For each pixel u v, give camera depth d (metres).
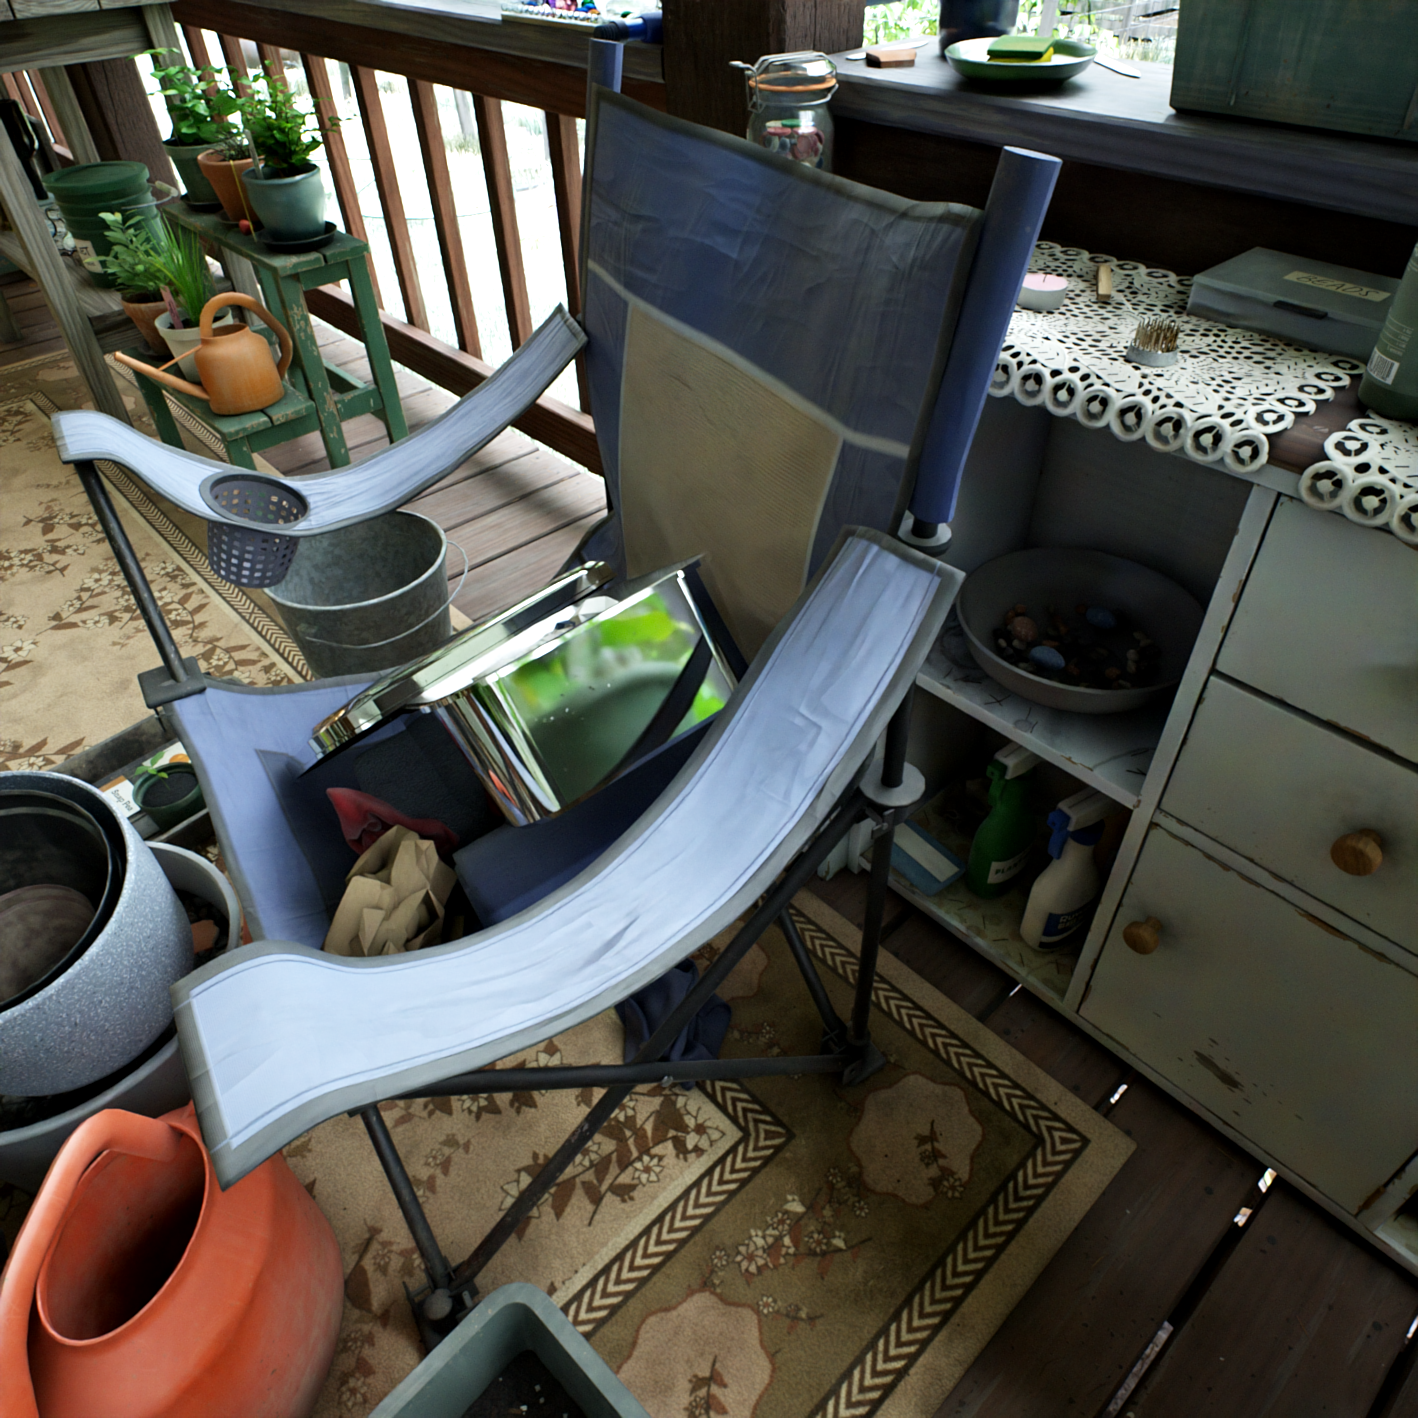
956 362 0.561
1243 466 0.651
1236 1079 0.930
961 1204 0.947
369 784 0.915
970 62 0.886
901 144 1.010
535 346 0.954
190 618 1.695
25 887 0.856
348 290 5.531
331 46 1.850
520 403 0.920
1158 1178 0.968
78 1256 0.787
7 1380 0.582
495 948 0.543
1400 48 0.691
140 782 1.297
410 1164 0.991
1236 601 0.711
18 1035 0.732
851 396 0.658
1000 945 1.127
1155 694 0.868
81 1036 0.781
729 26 1.048
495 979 0.518
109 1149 0.698
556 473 2.053
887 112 0.965
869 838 1.228
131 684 1.565
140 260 1.726
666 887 0.583
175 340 1.777
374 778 0.918
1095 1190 0.956
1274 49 0.744
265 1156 0.381
